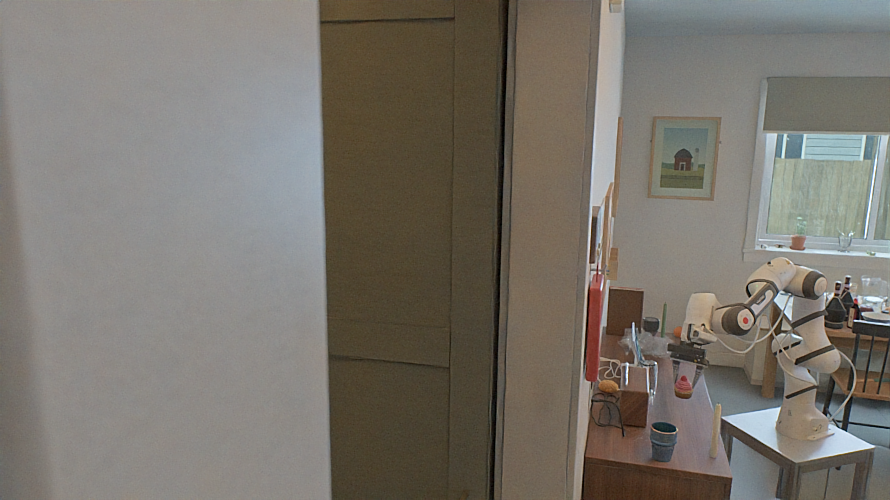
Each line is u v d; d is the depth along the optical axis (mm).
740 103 4713
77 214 70
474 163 1119
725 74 4703
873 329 3329
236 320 100
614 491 2041
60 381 69
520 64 1091
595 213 1333
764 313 4940
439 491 1266
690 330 2219
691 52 4735
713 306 2249
